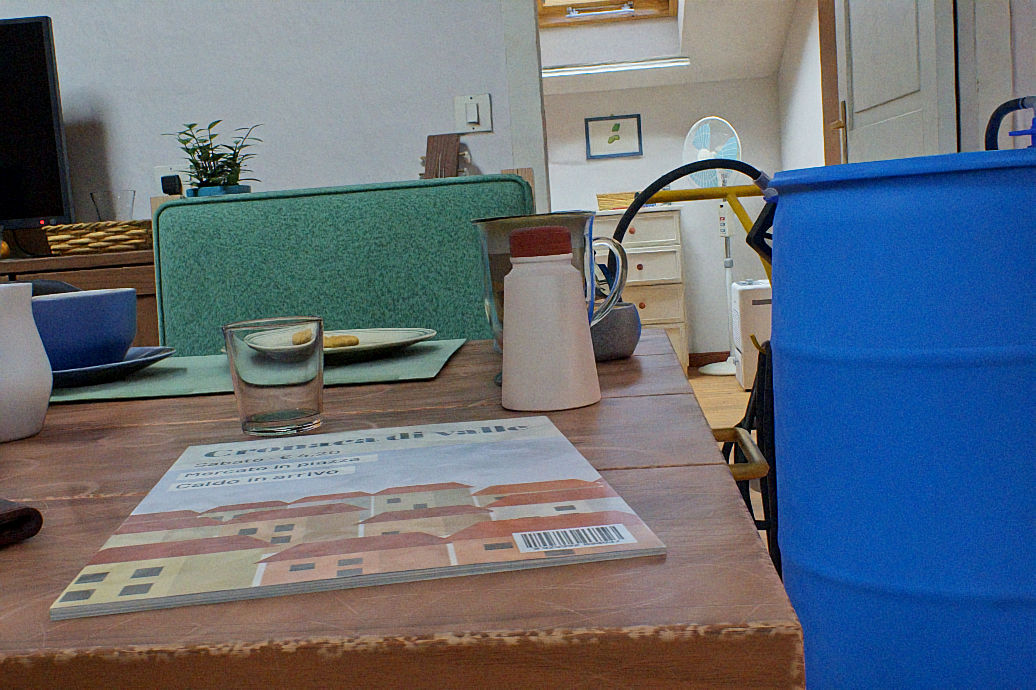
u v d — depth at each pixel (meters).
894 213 1.474
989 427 1.450
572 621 0.321
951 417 1.462
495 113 2.423
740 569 0.356
